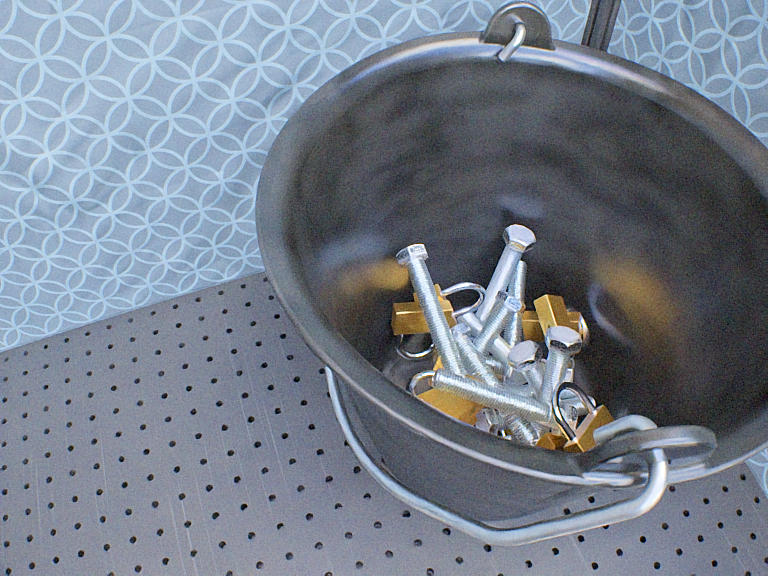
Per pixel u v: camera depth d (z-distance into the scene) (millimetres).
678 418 297
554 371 372
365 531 404
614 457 155
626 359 416
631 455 152
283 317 526
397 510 414
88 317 512
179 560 386
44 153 361
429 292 412
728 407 233
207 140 414
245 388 479
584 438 349
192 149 415
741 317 282
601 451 159
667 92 319
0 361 490
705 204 322
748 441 173
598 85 344
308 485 426
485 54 344
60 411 460
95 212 422
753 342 258
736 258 298
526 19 328
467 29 418
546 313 421
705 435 148
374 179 367
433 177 404
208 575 380
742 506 404
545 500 268
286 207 256
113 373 486
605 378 445
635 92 332
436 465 261
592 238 419
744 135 288
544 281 476
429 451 242
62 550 383
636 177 364
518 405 370
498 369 442
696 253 335
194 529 402
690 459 158
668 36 385
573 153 386
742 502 406
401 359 489
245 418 461
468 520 205
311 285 269
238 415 463
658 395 353
